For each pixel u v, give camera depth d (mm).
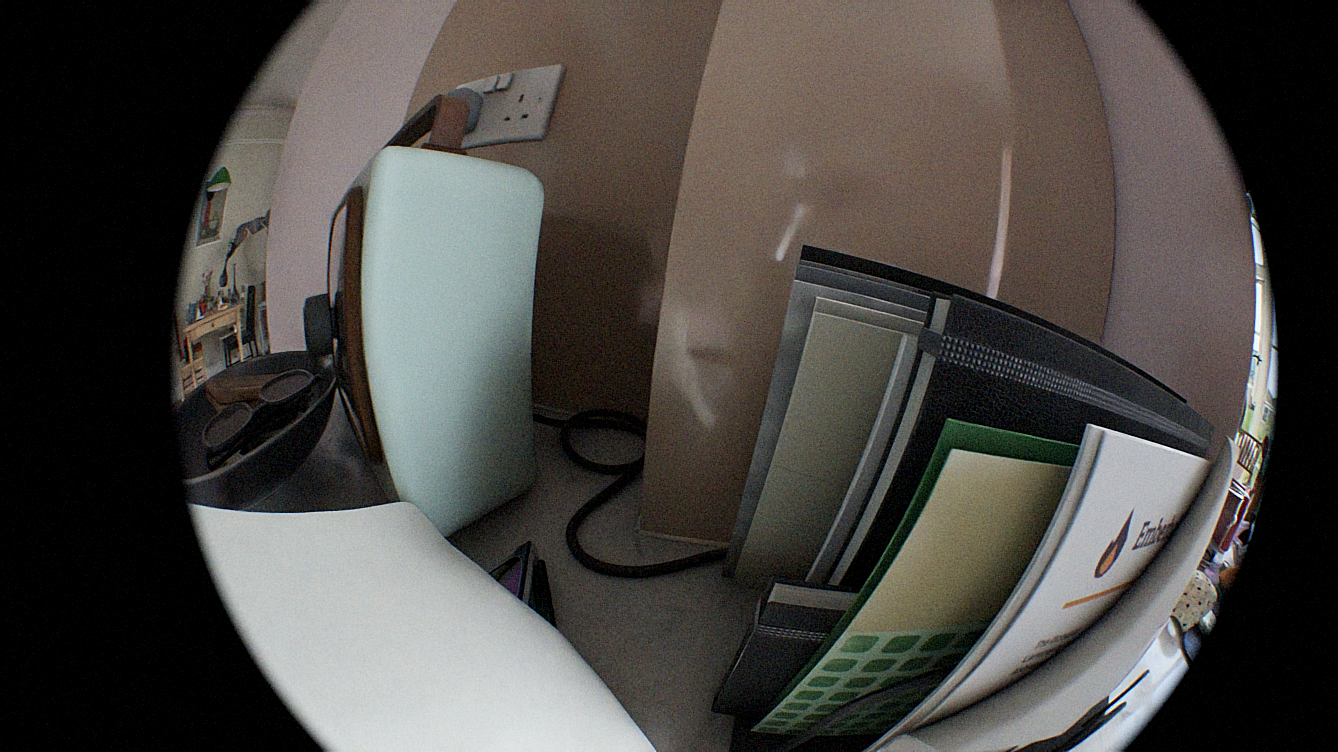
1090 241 138
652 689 100
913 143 131
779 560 144
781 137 133
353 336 81
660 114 244
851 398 92
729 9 109
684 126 248
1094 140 111
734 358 164
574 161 255
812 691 64
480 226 116
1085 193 127
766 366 165
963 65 112
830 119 130
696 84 235
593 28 209
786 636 65
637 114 244
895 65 117
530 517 183
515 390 161
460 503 134
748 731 80
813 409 97
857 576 80
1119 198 120
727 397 169
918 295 82
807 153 135
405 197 78
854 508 90
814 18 110
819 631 63
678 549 189
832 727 73
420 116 109
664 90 237
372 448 95
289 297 270
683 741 77
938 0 95
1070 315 155
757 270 152
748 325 159
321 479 117
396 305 89
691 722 86
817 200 142
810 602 65
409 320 96
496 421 152
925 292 82
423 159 81
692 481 184
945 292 86
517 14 189
